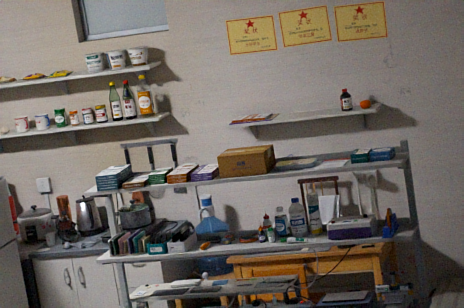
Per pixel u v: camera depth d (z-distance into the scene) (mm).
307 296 7489
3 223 7767
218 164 5963
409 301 5940
